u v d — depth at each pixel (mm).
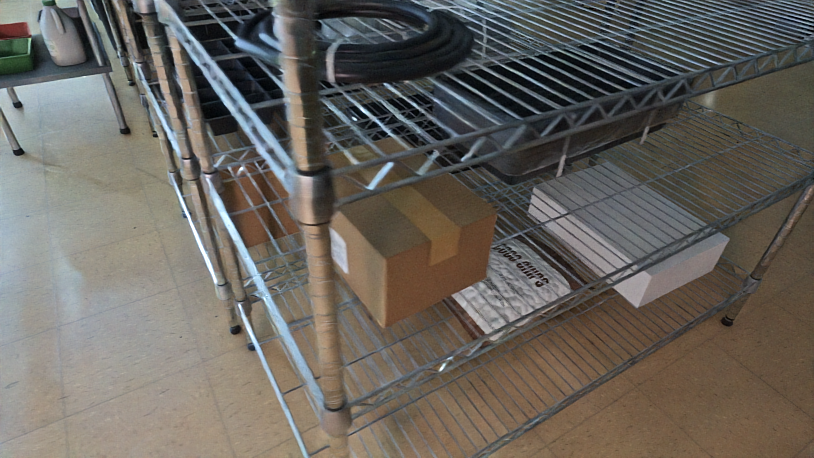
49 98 2428
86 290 1461
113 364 1268
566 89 1175
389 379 1263
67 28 1923
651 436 1168
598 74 1256
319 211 408
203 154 954
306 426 1157
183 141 996
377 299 686
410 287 682
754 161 2194
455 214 696
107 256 1577
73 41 1956
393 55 549
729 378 1302
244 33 602
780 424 1204
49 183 1874
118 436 1122
